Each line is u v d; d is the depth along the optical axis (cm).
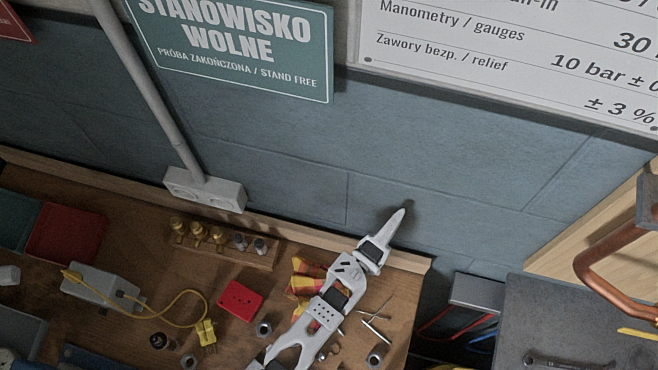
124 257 105.6
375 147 65.3
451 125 55.7
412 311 100.0
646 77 39.9
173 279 103.6
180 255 105.6
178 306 101.4
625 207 57.4
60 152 105.1
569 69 42.1
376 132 61.7
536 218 71.0
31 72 72.6
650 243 63.9
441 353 181.8
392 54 47.3
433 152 62.3
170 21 48.0
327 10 41.0
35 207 110.2
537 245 79.9
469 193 69.8
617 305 64.8
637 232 50.9
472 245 87.8
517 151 56.7
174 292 102.5
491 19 39.7
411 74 49.5
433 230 86.4
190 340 98.7
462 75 47.1
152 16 48.0
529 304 93.0
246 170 84.8
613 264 73.8
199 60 53.0
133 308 100.9
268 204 97.7
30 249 104.8
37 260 105.6
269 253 102.3
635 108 43.8
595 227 64.3
